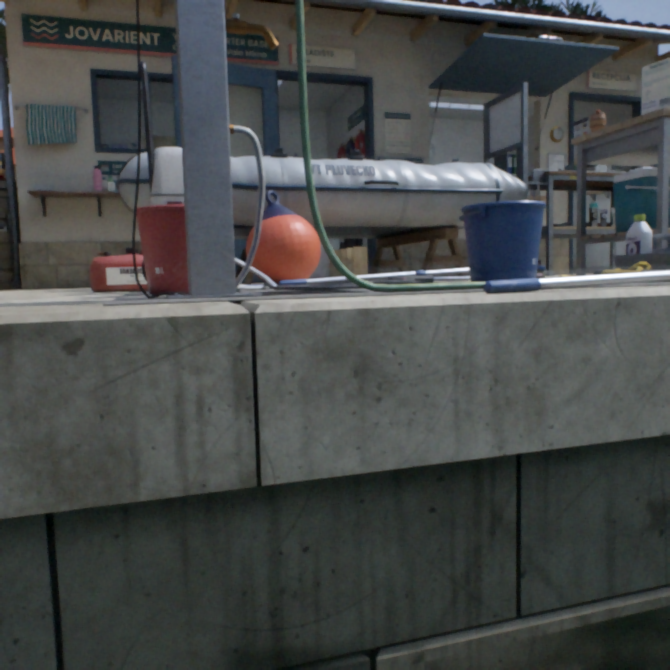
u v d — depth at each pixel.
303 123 1.286
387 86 6.292
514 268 1.869
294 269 2.919
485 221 1.870
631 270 2.137
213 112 1.307
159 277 1.749
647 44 6.602
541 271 2.935
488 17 5.873
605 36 7.068
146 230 1.740
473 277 1.955
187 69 1.285
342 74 6.143
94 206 5.561
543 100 6.842
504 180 3.706
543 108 6.850
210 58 1.297
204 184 1.313
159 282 1.753
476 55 5.650
